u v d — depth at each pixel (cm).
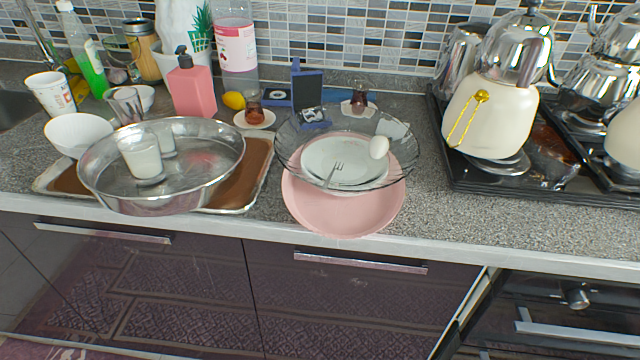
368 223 61.4
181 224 62.3
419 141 83.8
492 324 71.7
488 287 68.3
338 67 103.7
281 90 99.8
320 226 60.4
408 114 94.2
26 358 125.3
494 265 59.7
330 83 105.7
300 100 90.3
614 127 65.8
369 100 98.4
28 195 64.0
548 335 62.3
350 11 93.1
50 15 103.7
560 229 62.4
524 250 58.3
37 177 65.0
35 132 80.5
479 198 68.2
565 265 57.5
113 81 99.9
